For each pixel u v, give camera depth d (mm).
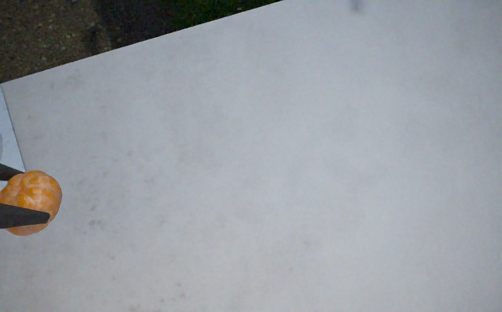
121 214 1066
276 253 1031
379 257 1026
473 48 1237
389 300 991
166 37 1254
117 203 1076
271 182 1094
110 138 1139
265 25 1267
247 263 1022
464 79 1200
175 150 1127
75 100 1181
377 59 1224
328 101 1177
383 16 1278
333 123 1153
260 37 1252
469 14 1280
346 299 992
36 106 1174
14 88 1195
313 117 1159
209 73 1209
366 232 1048
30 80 1204
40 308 987
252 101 1177
